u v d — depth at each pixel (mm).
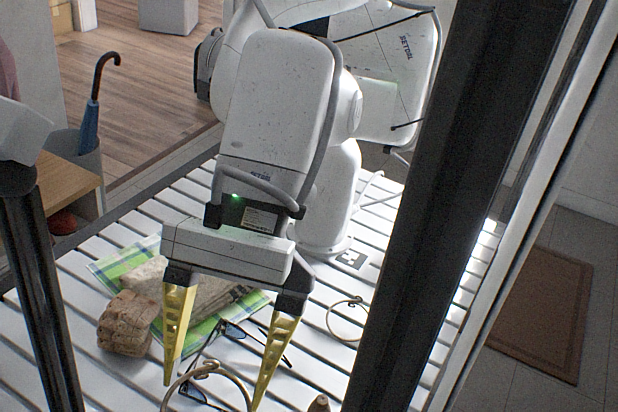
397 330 164
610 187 2686
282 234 429
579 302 2249
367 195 1133
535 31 102
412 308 157
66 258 886
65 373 425
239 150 406
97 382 715
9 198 309
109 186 2514
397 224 139
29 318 378
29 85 1880
